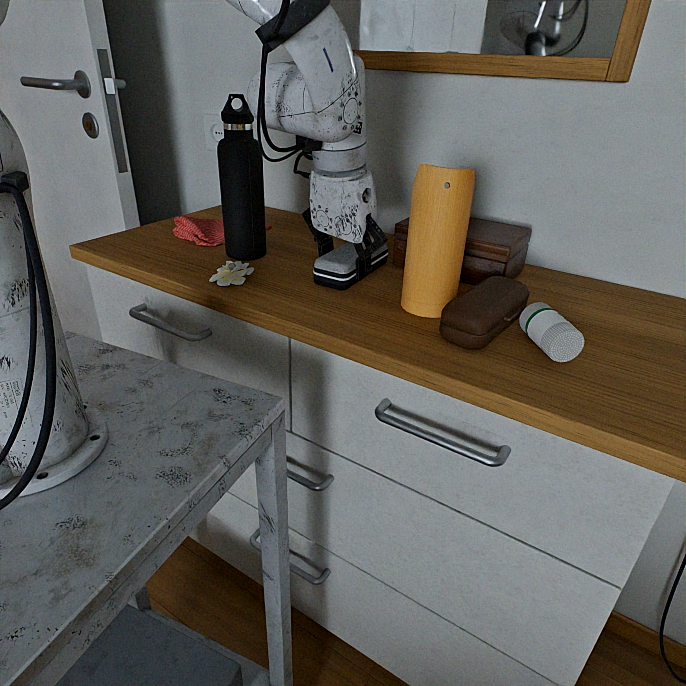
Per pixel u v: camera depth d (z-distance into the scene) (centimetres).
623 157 77.8
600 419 51.8
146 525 39.6
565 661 67.7
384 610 86.2
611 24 71.2
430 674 86.4
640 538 54.3
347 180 68.7
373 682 103.2
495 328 63.4
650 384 58.0
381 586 83.9
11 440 31.6
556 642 67.2
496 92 83.8
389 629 87.7
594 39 72.9
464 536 68.7
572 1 72.5
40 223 137.6
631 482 52.3
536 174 85.5
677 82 70.7
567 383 57.5
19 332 37.7
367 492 76.1
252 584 121.3
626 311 75.3
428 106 90.8
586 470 54.6
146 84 126.5
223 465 46.3
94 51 97.7
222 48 109.8
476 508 65.4
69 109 109.3
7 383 38.4
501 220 91.8
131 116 134.2
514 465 59.5
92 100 103.5
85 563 36.5
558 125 80.8
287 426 80.4
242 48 107.1
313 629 112.3
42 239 140.6
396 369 61.3
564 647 66.8
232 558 110.0
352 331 66.6
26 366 38.9
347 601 91.5
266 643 109.3
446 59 83.9
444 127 90.7
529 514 61.2
